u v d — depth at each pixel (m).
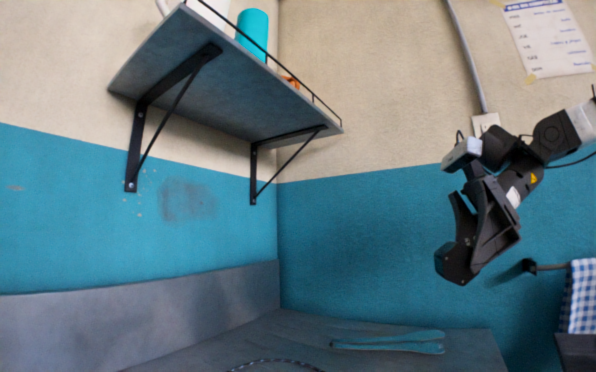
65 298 0.260
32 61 0.246
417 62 0.606
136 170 0.387
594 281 0.279
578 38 0.358
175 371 0.336
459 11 0.543
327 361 0.396
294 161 0.790
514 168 0.289
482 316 0.445
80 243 0.311
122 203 0.386
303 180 0.762
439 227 0.535
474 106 0.515
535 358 0.353
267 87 0.422
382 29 0.674
